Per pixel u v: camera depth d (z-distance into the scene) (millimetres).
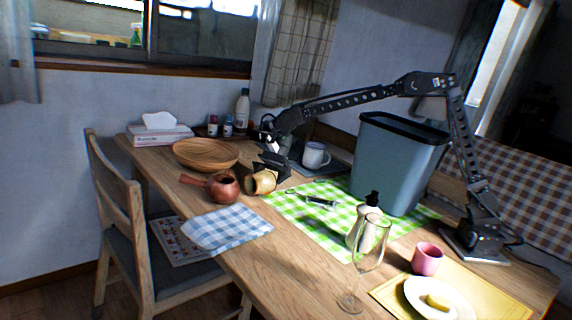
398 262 892
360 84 2387
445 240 1046
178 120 1583
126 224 908
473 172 975
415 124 1169
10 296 1397
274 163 1076
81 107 1295
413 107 3039
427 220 1147
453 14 2834
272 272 766
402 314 714
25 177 1268
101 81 1304
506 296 837
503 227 1951
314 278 773
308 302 701
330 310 692
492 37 5459
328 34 1824
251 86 1745
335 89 2232
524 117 5022
